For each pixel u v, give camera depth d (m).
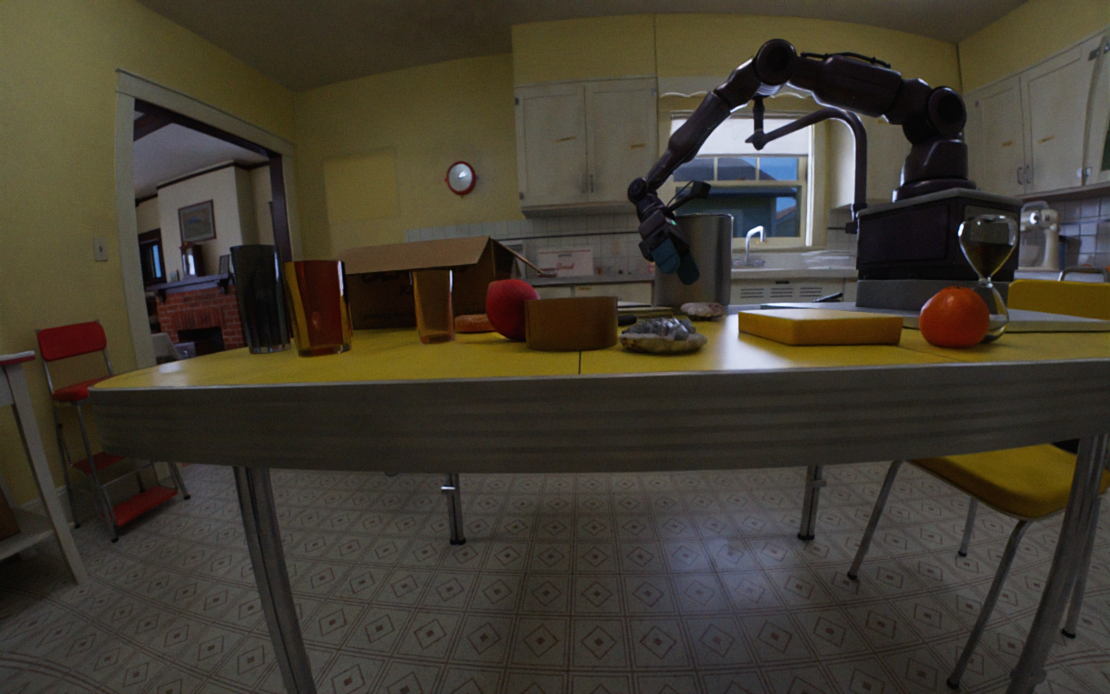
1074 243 1.531
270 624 0.439
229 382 0.273
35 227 0.991
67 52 1.012
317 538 1.245
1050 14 1.292
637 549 1.155
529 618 0.913
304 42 2.064
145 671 0.646
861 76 0.484
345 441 0.256
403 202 2.763
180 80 1.646
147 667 0.658
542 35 2.194
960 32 1.796
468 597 0.987
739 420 0.231
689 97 2.447
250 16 1.702
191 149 3.128
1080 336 0.317
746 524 1.236
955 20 1.701
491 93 2.555
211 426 0.263
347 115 2.646
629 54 2.185
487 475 1.700
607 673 0.756
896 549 1.019
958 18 1.672
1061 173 1.398
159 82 1.487
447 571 1.089
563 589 1.007
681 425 0.234
